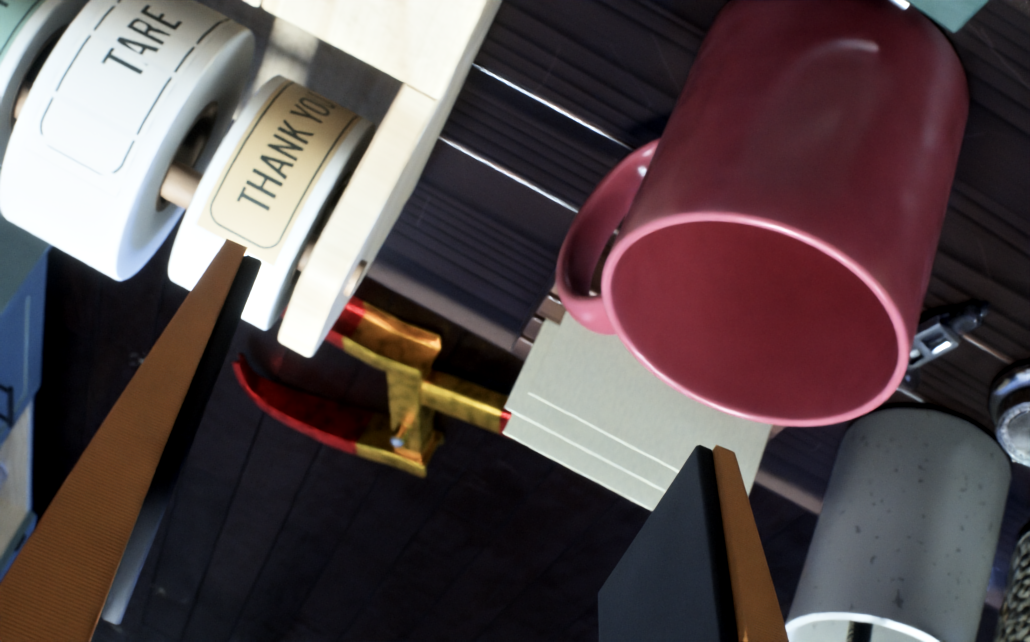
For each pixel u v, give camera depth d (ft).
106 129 1.288
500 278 1.808
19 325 8.073
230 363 8.737
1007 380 1.562
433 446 8.315
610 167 1.574
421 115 1.334
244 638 12.705
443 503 9.115
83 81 1.286
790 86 1.165
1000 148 1.339
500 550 9.338
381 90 1.553
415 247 1.823
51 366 9.792
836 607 1.540
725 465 0.490
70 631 0.297
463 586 9.997
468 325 1.915
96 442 0.353
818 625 1.699
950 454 1.635
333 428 8.466
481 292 1.846
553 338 1.708
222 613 12.400
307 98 1.386
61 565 0.312
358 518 9.766
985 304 1.514
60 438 10.741
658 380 1.662
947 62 1.247
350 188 1.328
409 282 1.888
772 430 1.716
